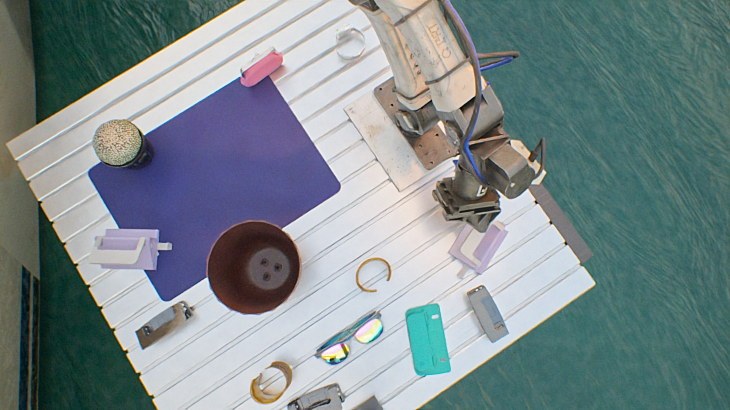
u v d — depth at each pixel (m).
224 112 0.975
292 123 0.972
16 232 1.504
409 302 0.924
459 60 0.642
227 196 0.951
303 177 0.956
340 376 0.905
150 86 0.984
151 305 0.934
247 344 0.913
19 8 1.726
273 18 1.005
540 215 0.947
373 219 0.958
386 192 0.954
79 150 0.973
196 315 0.920
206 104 0.977
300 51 0.995
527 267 0.935
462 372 0.906
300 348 0.912
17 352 1.481
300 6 1.008
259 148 0.965
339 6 1.009
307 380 0.904
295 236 0.941
